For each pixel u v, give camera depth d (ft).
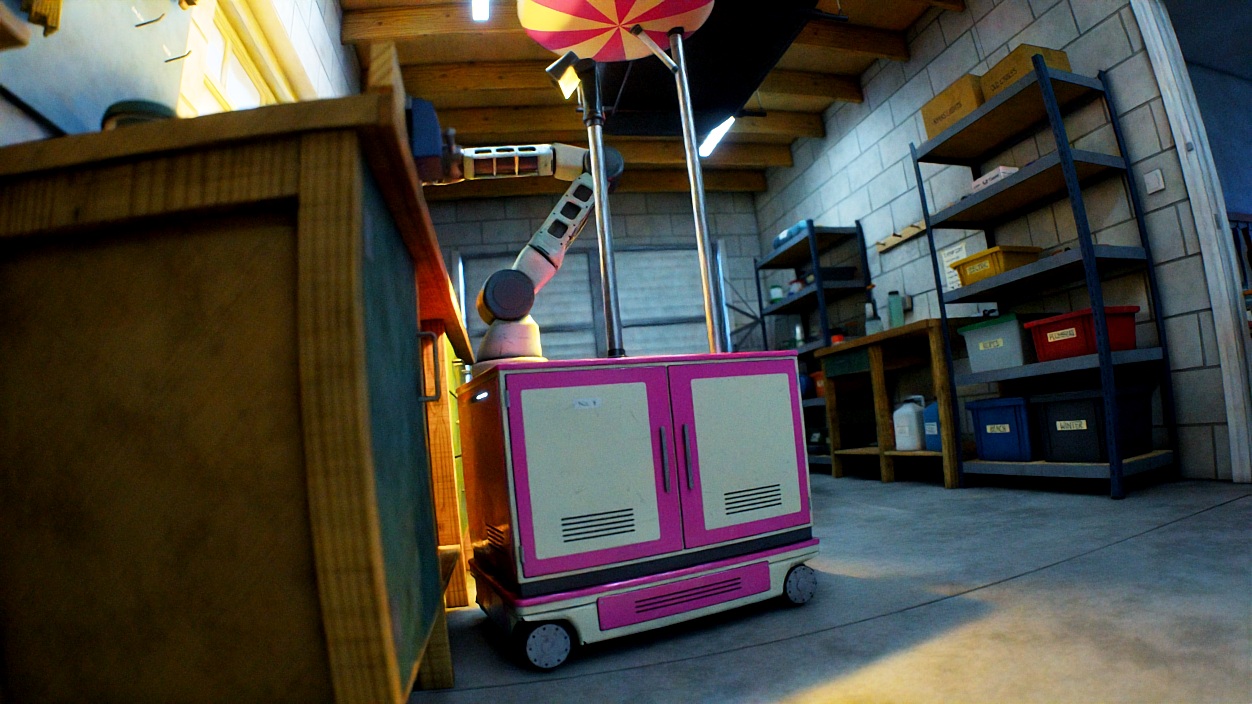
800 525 4.833
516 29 10.135
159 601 1.999
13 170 1.873
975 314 10.407
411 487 3.076
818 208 16.362
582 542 4.099
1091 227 8.005
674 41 5.878
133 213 2.006
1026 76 7.186
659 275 19.506
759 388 4.790
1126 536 4.893
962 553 5.582
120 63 3.136
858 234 14.367
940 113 9.426
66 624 1.907
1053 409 7.684
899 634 3.829
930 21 10.773
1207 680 2.245
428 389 5.912
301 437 2.170
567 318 18.870
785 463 4.814
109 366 2.043
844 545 6.784
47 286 2.011
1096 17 7.131
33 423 1.956
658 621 4.231
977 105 8.590
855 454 13.547
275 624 2.081
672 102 9.347
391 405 2.711
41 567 1.909
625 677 3.753
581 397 4.210
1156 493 6.320
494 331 4.915
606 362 4.314
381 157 2.465
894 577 5.201
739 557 4.540
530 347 4.995
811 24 11.263
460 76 11.886
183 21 3.921
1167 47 6.212
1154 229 6.908
